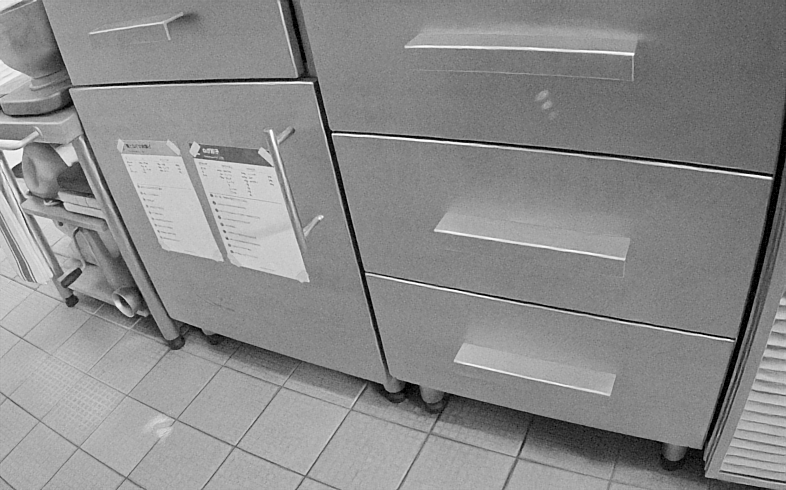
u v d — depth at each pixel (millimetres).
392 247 734
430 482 876
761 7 389
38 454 1019
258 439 996
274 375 1119
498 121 566
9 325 1392
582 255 568
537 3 480
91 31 720
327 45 604
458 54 507
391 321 818
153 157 858
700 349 603
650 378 661
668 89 467
